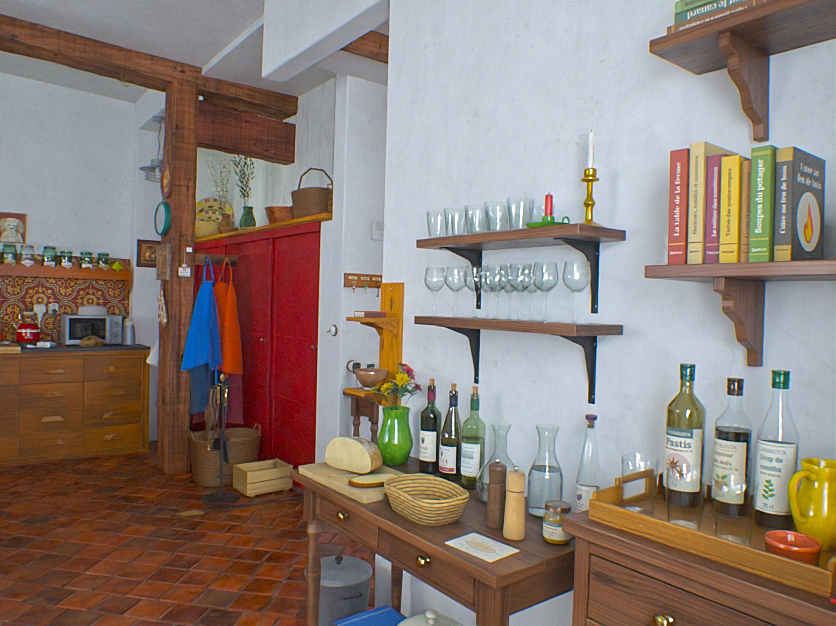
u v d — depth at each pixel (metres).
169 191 4.610
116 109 5.612
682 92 1.524
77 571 2.960
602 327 1.595
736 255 1.221
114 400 5.149
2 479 4.354
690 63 1.417
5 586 2.761
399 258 2.470
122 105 5.641
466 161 2.161
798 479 1.067
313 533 2.088
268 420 4.786
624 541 1.137
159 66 4.584
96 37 4.291
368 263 4.016
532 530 1.615
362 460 2.003
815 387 1.278
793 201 1.144
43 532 3.419
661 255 1.567
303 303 4.383
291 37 3.282
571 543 1.530
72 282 5.427
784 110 1.332
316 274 4.226
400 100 2.480
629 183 1.643
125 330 5.429
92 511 3.791
